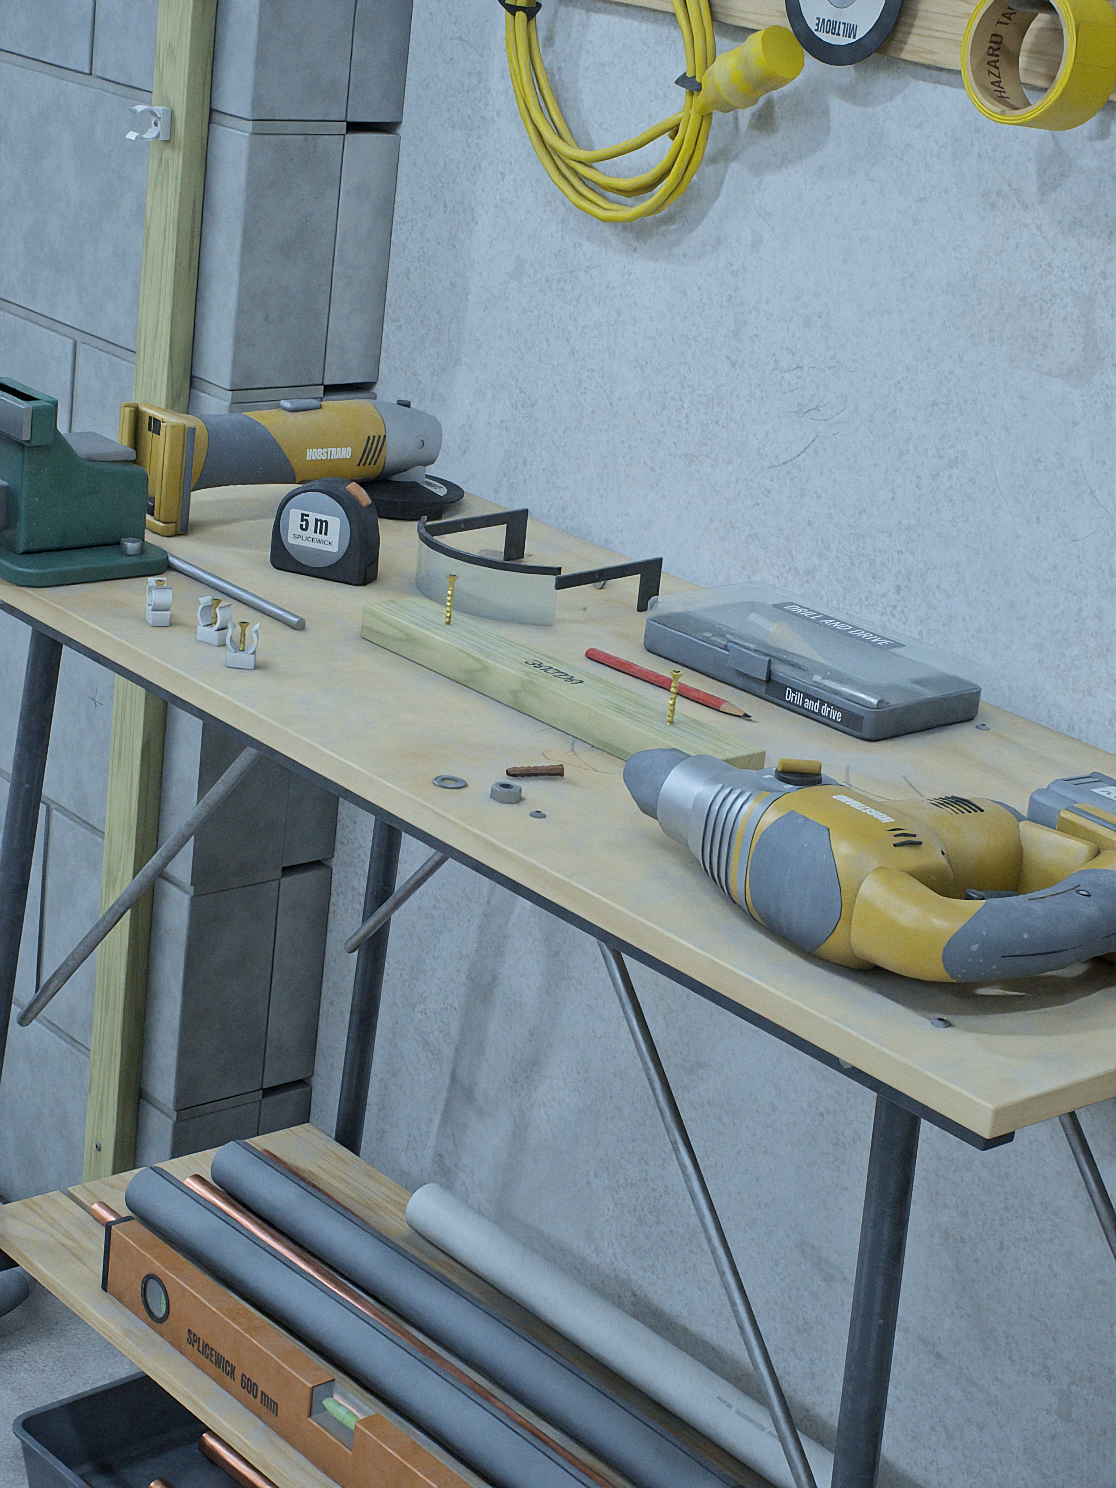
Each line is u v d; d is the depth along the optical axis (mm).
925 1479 2156
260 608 1994
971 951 1428
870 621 2081
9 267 2624
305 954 2647
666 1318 2360
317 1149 2508
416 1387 2096
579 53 2236
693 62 2084
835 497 2091
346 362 2456
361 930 2434
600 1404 2091
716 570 2197
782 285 2104
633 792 1627
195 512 2231
